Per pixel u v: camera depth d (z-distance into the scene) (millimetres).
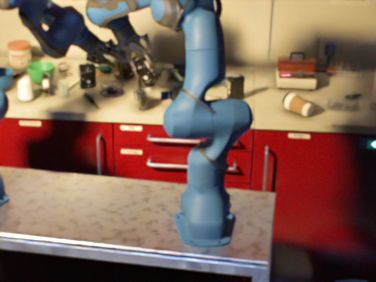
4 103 2219
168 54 3175
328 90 2940
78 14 2549
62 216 2327
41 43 2511
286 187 2807
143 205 2391
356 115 2739
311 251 2924
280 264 2961
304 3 3037
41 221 2300
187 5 2145
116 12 2387
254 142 2735
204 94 2122
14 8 2200
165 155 2785
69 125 2759
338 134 2697
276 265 2964
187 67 2145
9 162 2846
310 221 2864
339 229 2871
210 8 2197
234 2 3056
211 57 2109
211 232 2197
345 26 3066
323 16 3055
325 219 2856
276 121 2683
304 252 2928
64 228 2268
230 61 3168
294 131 2704
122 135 2761
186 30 2141
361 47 3100
